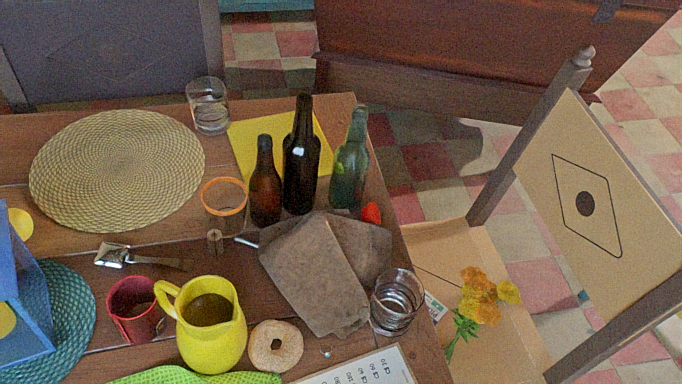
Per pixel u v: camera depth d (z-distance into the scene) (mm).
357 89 2038
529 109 2000
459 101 2015
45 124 1142
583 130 1053
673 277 895
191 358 787
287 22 2689
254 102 1240
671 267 902
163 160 1107
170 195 1056
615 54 1766
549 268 1942
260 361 852
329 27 1839
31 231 959
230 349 788
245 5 2532
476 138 2312
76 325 885
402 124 2325
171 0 1155
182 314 765
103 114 1169
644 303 951
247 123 1190
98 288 930
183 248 990
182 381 846
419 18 1754
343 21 1809
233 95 2340
